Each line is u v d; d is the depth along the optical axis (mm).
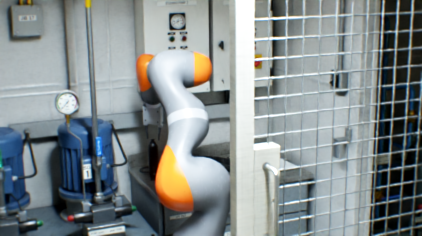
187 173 1952
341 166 2704
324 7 2697
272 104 3230
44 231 2583
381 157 2821
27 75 2723
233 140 1282
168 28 2759
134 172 2908
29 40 2695
